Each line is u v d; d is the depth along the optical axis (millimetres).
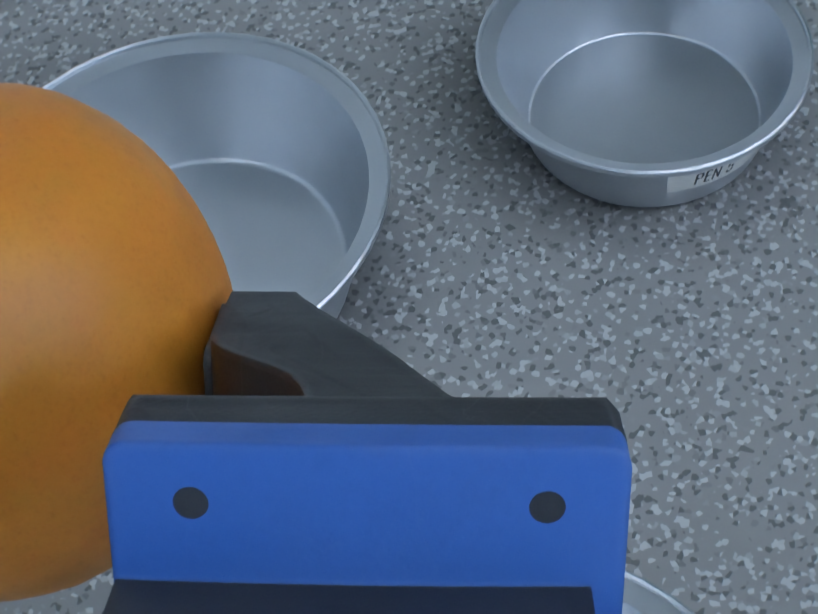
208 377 184
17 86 200
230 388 178
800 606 474
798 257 553
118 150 195
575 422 130
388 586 130
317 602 128
